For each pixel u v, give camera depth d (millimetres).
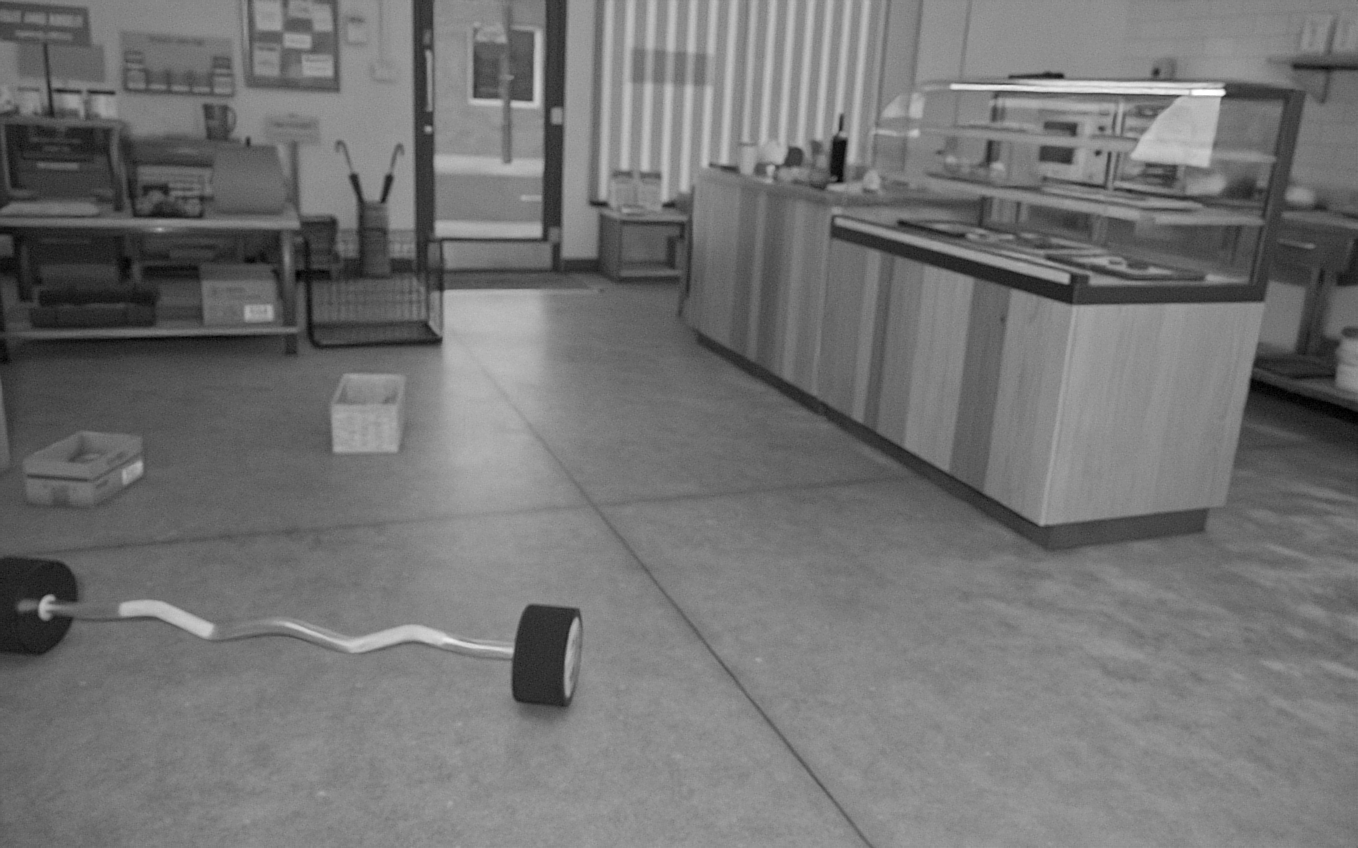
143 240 6598
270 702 2203
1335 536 3502
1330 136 5111
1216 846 1944
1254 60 5474
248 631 2281
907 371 3789
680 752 2122
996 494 3363
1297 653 2691
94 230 4510
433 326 5695
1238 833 1984
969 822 1967
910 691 2400
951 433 3566
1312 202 5054
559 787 1992
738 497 3511
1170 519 3392
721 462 3841
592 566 2931
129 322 4686
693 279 5581
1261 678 2556
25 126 5844
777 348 4723
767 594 2830
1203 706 2415
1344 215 4797
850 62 8024
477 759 2060
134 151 6122
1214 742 2275
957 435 3536
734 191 5060
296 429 3905
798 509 3440
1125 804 2048
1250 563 3237
